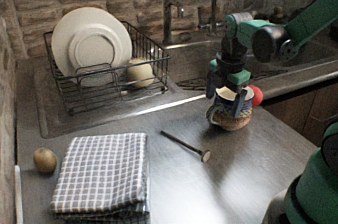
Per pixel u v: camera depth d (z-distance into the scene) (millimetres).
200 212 429
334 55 1034
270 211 376
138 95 754
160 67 1087
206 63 1184
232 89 497
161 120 645
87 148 459
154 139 584
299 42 332
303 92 899
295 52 349
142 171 410
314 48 1128
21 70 894
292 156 538
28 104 708
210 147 562
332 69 900
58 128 615
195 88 781
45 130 606
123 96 750
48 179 487
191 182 482
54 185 475
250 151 551
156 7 1112
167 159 532
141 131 608
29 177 490
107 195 388
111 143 471
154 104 702
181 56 1108
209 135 596
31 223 407
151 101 727
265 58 356
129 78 742
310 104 947
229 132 605
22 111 679
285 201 343
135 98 693
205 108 689
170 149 556
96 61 694
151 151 551
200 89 750
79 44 650
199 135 596
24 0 870
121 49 716
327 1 276
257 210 431
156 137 590
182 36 1115
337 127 257
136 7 1071
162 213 428
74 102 723
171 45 1082
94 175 413
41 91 763
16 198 441
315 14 296
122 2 1034
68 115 668
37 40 965
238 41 450
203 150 554
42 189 467
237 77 475
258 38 361
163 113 670
